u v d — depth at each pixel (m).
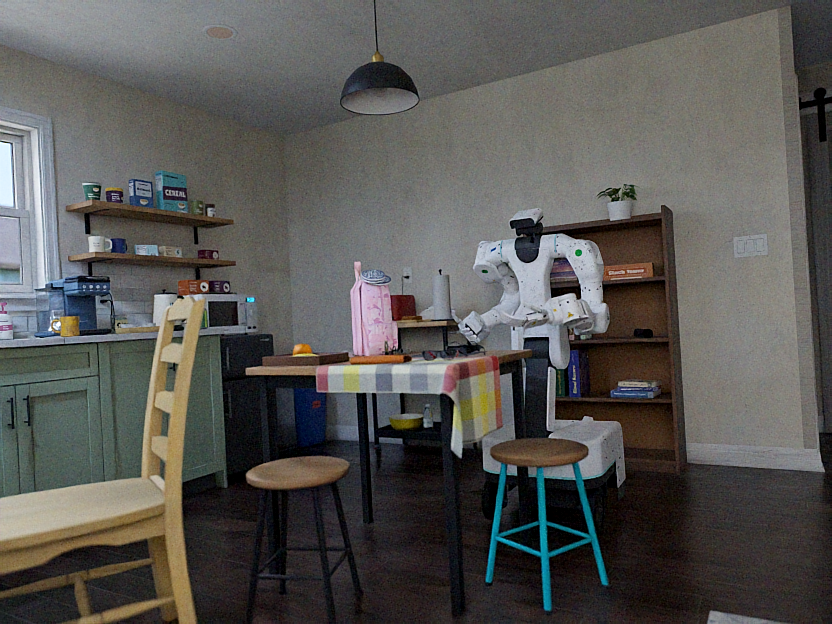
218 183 4.433
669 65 3.564
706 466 3.438
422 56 3.649
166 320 1.984
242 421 3.773
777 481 3.084
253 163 4.744
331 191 4.809
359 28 3.257
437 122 4.330
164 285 3.998
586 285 2.542
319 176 4.866
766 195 3.333
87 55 3.397
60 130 3.463
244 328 3.989
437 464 3.828
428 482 3.422
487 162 4.146
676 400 3.313
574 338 3.628
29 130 3.368
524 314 2.689
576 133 3.842
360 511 2.968
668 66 3.567
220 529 2.815
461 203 4.249
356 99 2.467
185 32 3.196
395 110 2.506
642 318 3.645
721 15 3.335
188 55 3.466
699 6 3.220
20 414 2.619
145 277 3.868
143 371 3.143
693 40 3.498
